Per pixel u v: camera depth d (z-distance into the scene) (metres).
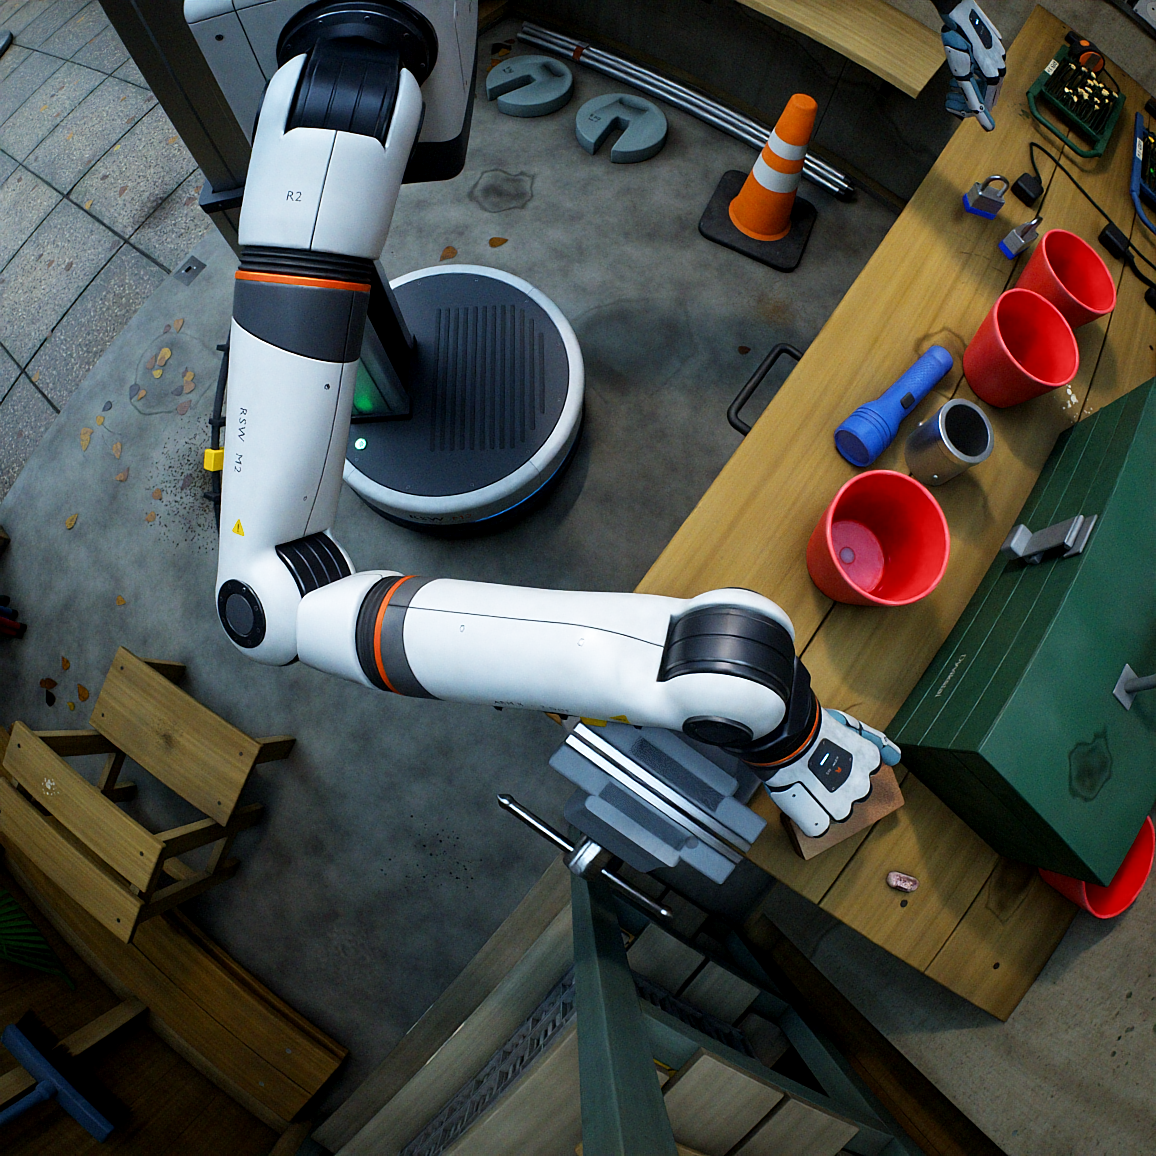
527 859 1.379
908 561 0.546
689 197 1.636
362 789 1.398
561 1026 0.715
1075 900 0.466
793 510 0.598
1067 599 0.416
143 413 1.533
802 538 0.594
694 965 0.866
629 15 1.535
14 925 1.019
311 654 0.431
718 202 1.611
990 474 0.606
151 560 1.473
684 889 1.369
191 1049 1.214
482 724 1.424
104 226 1.649
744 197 1.515
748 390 0.739
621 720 0.371
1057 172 0.684
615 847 0.473
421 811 1.393
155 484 1.503
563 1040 0.498
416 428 1.252
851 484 0.503
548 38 1.673
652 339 1.564
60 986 1.096
